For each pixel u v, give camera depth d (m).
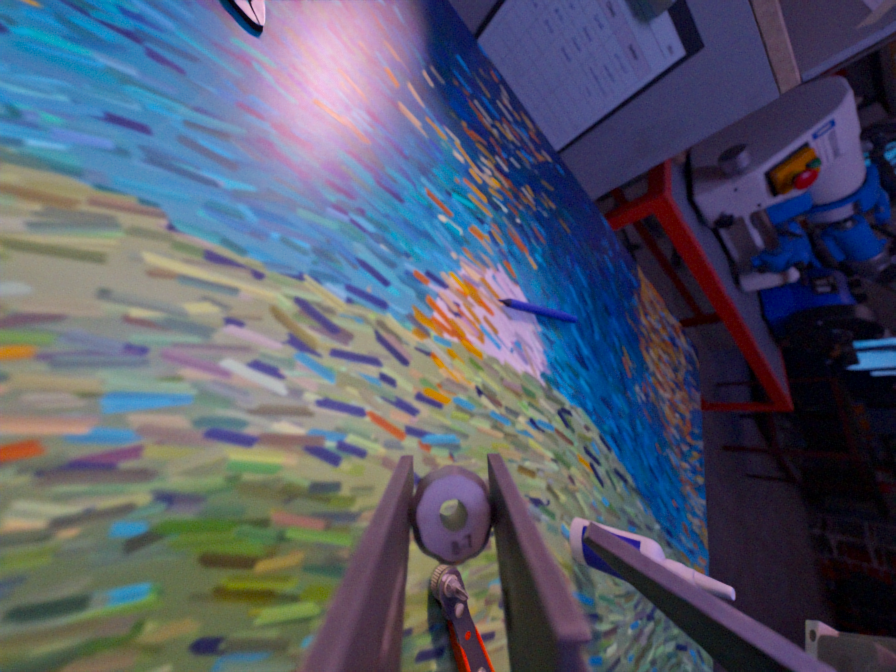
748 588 2.637
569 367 0.376
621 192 1.123
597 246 0.496
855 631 4.213
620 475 0.394
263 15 0.224
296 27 0.246
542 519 0.295
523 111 0.442
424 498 0.086
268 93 0.220
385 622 0.060
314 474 0.187
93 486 0.135
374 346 0.228
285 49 0.236
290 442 0.183
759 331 0.989
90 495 0.134
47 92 0.152
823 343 0.974
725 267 0.873
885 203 0.732
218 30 0.209
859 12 0.374
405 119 0.297
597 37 0.417
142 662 0.133
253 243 0.194
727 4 0.361
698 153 0.805
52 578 0.124
